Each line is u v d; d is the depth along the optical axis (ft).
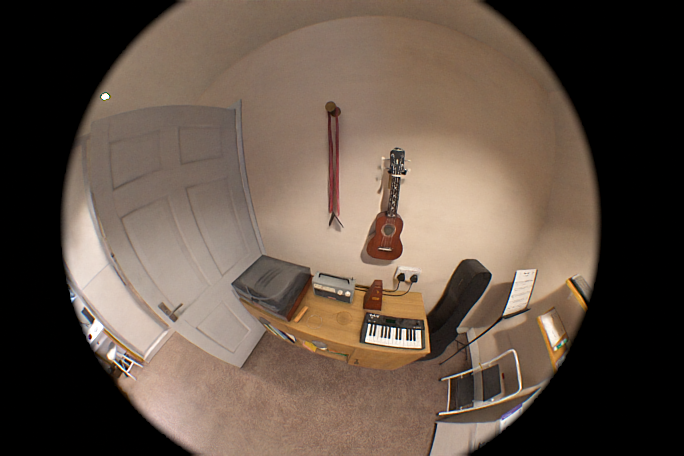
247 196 2.825
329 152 1.838
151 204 0.954
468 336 2.428
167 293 1.126
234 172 2.471
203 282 1.917
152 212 0.976
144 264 0.803
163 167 1.034
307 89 1.570
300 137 1.975
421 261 2.246
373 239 2.072
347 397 1.819
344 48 1.065
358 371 2.559
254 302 2.147
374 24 0.625
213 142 1.816
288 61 1.338
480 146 1.126
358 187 2.067
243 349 2.599
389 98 1.348
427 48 0.653
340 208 2.315
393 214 1.795
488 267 1.744
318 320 2.133
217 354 1.736
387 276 2.633
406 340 1.539
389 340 1.594
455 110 1.068
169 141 0.987
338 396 1.864
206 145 1.697
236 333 2.521
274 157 2.263
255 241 3.368
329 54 1.175
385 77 1.199
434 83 0.989
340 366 2.751
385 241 1.983
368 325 1.892
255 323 3.277
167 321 0.933
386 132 1.592
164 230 1.205
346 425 0.957
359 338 1.788
